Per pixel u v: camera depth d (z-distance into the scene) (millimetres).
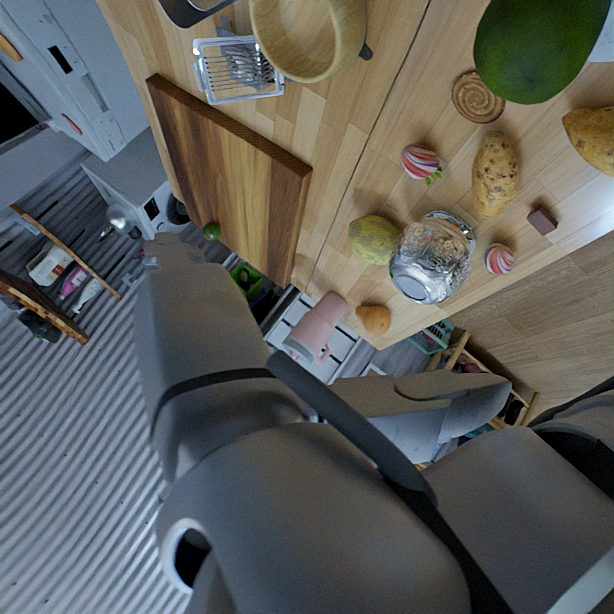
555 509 57
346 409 71
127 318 2237
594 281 1371
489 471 68
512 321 2026
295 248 798
